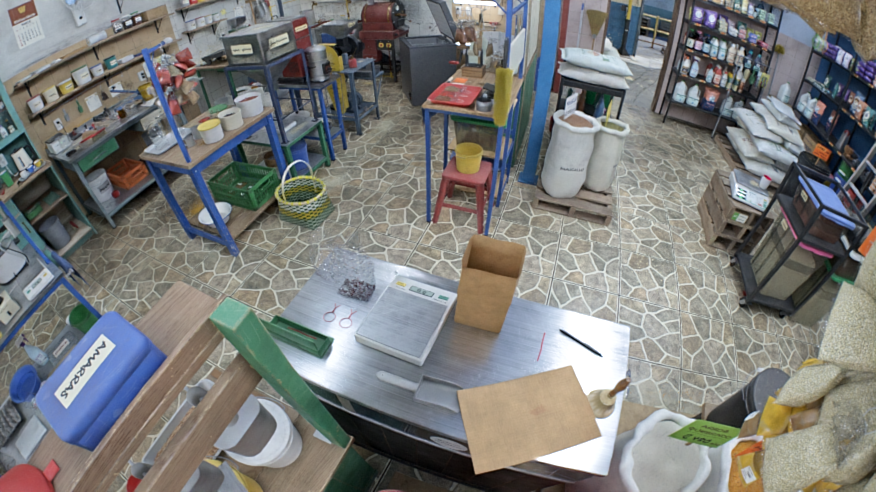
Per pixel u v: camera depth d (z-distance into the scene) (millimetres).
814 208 1156
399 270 1074
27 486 196
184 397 1691
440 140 3479
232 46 2210
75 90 2431
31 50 1999
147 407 304
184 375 352
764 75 2488
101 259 2577
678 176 2846
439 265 2300
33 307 1167
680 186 2730
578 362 794
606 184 2477
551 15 1892
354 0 4654
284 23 2224
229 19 3943
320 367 855
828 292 1220
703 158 3078
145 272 2431
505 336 878
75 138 2626
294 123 2864
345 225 2650
